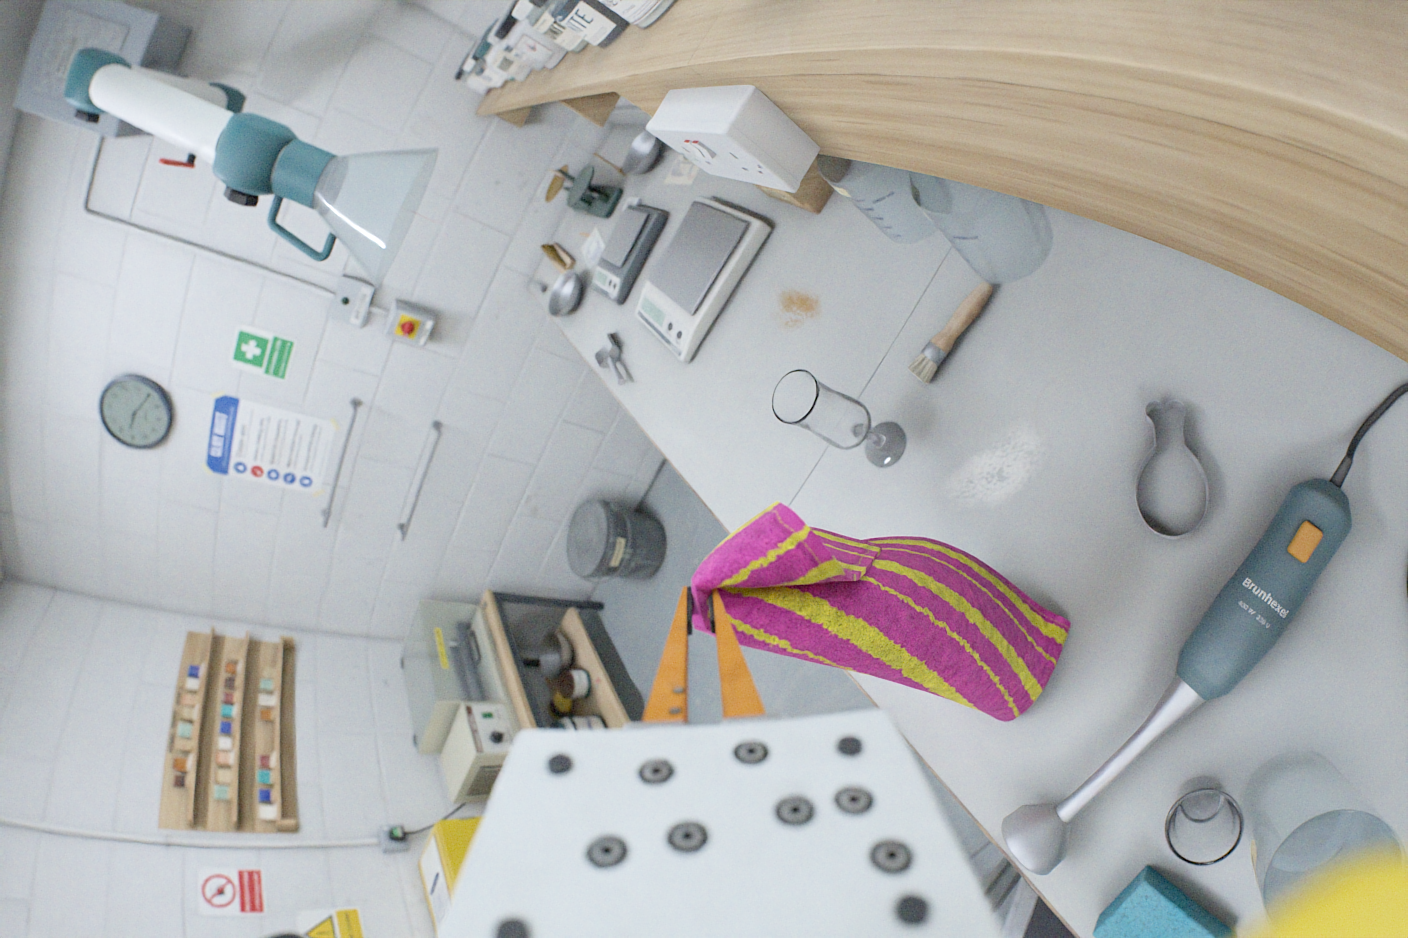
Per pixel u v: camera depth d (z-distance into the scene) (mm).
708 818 91
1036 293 512
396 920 1186
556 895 74
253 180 508
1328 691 249
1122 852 333
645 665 2218
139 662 1266
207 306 1177
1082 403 460
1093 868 346
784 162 384
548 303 1504
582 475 2225
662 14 426
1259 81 92
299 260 1276
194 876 906
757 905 72
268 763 1325
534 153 1469
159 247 1017
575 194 1288
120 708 1102
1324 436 287
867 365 662
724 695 152
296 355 1403
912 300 630
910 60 206
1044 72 158
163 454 1281
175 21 743
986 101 204
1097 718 387
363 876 1245
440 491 1922
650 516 2411
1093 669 402
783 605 251
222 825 1080
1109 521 421
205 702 1349
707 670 1956
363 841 1328
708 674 1948
